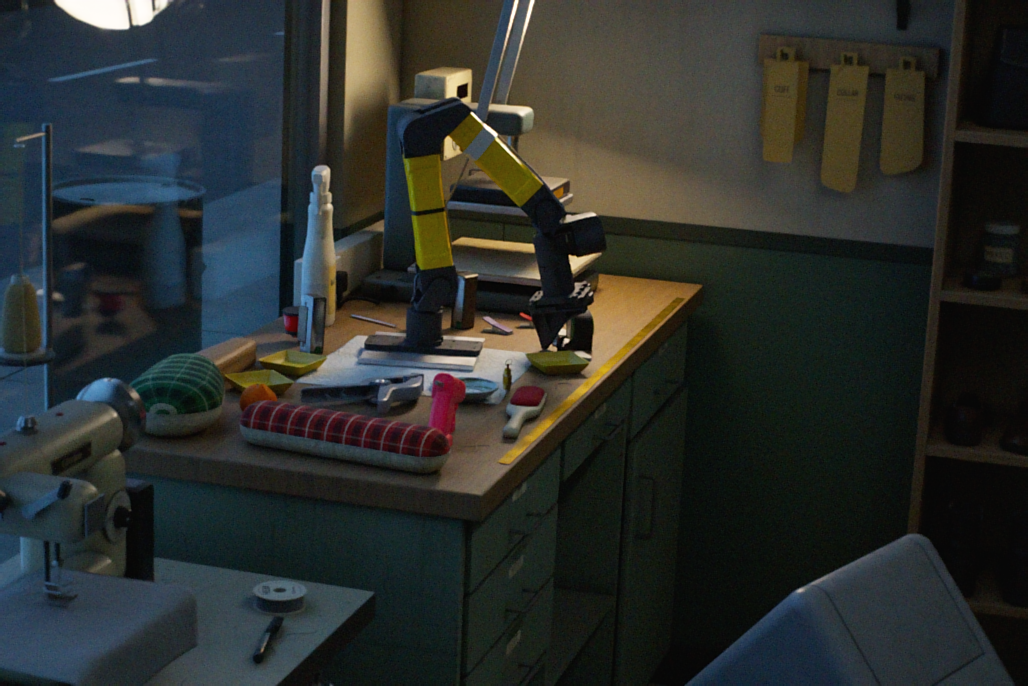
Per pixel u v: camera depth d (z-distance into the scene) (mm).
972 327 4074
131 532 2687
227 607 2743
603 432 3576
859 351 4166
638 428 3853
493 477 2893
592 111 4220
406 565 2881
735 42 4102
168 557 2992
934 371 3836
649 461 3935
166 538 2986
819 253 4144
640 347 3687
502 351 3592
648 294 4096
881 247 4104
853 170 4053
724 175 4168
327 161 4069
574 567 3865
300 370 3359
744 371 4246
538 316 3588
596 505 3825
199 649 2598
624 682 3945
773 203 4151
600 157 4236
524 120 3908
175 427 2987
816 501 4262
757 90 4110
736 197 4171
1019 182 3984
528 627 3226
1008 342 4059
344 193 4082
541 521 3097
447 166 4338
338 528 2899
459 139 3443
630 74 4179
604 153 4232
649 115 4187
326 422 2930
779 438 4256
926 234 4074
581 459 3441
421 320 3509
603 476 3808
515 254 4045
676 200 4209
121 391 2672
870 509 4232
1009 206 4000
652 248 4247
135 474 2977
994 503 4138
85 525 2338
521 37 3958
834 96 4031
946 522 3915
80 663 2232
